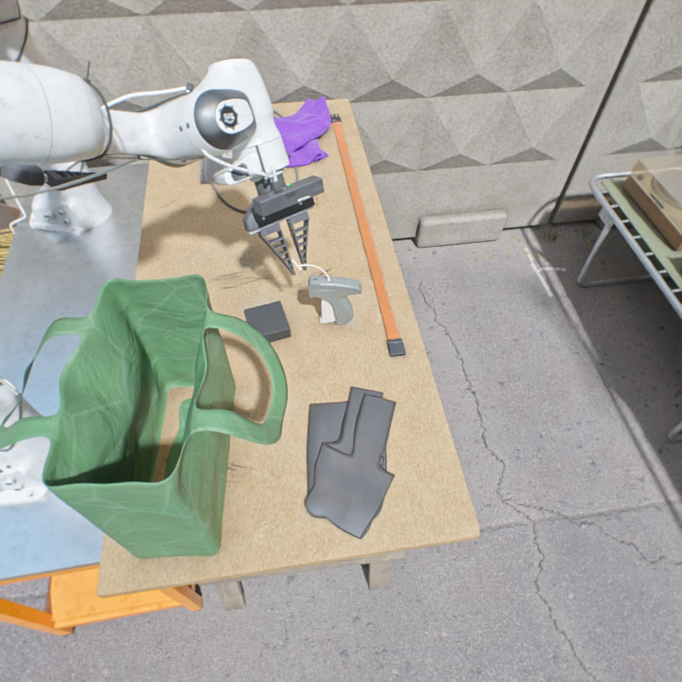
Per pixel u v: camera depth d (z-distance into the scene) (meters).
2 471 0.913
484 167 2.043
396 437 0.933
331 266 1.193
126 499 0.588
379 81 1.666
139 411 0.807
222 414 0.615
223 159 1.403
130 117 0.761
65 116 0.572
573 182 2.177
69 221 1.403
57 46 1.460
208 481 0.724
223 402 0.870
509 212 2.264
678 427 1.663
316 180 0.848
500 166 2.051
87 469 0.634
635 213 1.836
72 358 0.669
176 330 0.850
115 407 0.714
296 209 0.913
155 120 0.787
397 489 0.875
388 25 1.546
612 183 1.940
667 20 1.671
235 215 1.299
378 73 1.646
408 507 0.857
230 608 1.424
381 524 0.839
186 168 1.416
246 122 0.773
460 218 2.207
